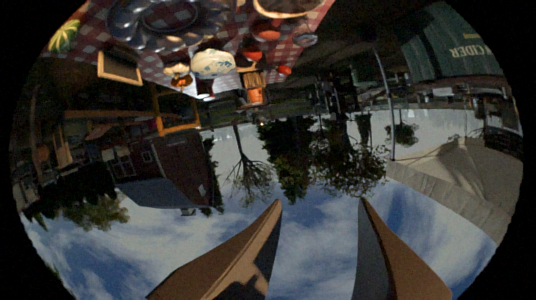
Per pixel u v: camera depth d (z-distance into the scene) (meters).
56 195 2.730
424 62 0.602
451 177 1.007
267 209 0.073
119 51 0.150
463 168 1.003
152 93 1.508
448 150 1.375
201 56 0.287
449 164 1.180
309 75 2.938
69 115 0.596
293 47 0.380
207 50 0.285
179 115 3.264
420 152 1.329
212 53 0.288
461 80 0.319
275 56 0.448
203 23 0.171
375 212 0.051
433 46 0.390
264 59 0.418
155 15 0.107
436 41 0.319
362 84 1.983
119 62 0.174
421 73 0.709
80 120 0.762
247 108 2.340
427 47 0.459
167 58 0.292
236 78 0.649
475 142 1.024
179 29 0.179
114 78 0.169
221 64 0.317
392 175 1.298
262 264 0.055
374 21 0.681
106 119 1.407
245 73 0.456
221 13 0.146
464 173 0.933
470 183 0.770
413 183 0.981
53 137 0.527
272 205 0.076
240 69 0.422
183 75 0.391
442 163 1.251
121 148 4.523
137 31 0.117
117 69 0.173
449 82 0.458
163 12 0.108
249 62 0.417
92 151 3.841
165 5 0.091
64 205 3.423
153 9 0.088
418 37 0.465
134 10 0.056
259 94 0.746
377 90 3.321
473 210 0.274
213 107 5.006
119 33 0.089
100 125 1.432
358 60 1.763
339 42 1.317
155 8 0.088
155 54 0.247
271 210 0.072
